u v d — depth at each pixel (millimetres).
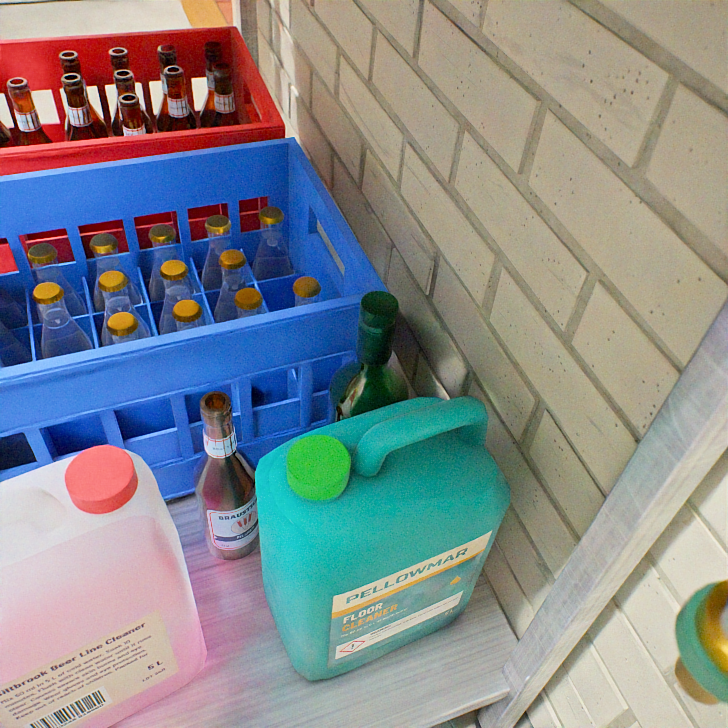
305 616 551
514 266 619
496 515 548
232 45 1057
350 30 862
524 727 790
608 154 477
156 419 789
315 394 741
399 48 750
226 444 614
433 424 516
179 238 938
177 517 766
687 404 363
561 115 515
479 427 545
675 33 396
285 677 660
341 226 735
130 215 833
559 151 522
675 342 447
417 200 778
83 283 862
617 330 500
